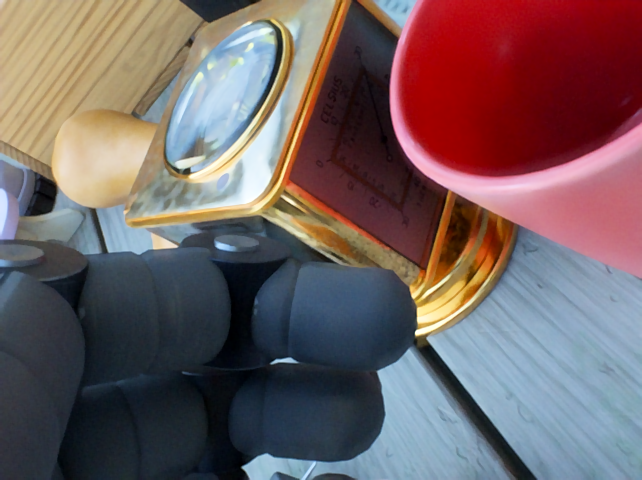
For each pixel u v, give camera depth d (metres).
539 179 0.175
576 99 0.270
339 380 0.089
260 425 0.089
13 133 0.583
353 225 0.243
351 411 0.088
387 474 0.293
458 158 0.223
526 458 0.257
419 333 0.307
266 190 0.224
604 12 0.254
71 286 0.069
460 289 0.301
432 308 0.305
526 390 0.268
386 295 0.081
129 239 0.532
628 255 0.212
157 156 0.283
